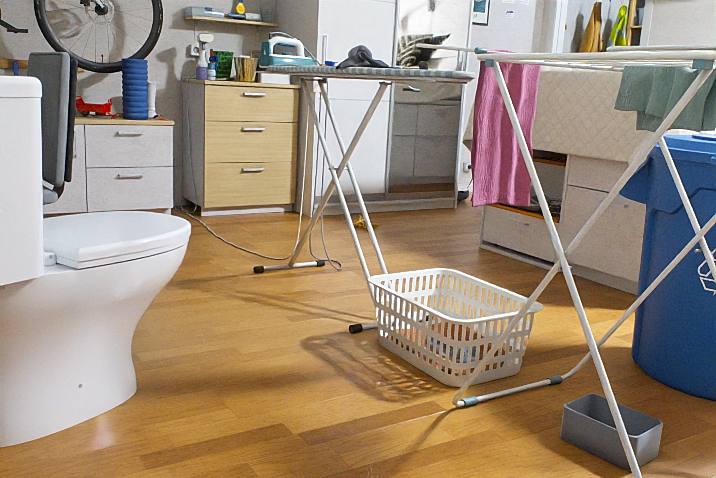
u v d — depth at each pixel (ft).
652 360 7.023
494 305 9.232
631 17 21.086
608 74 9.815
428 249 12.224
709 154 6.172
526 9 19.073
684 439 5.851
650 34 16.633
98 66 12.839
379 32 14.607
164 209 13.448
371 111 8.235
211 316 8.228
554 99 10.668
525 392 6.603
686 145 6.475
